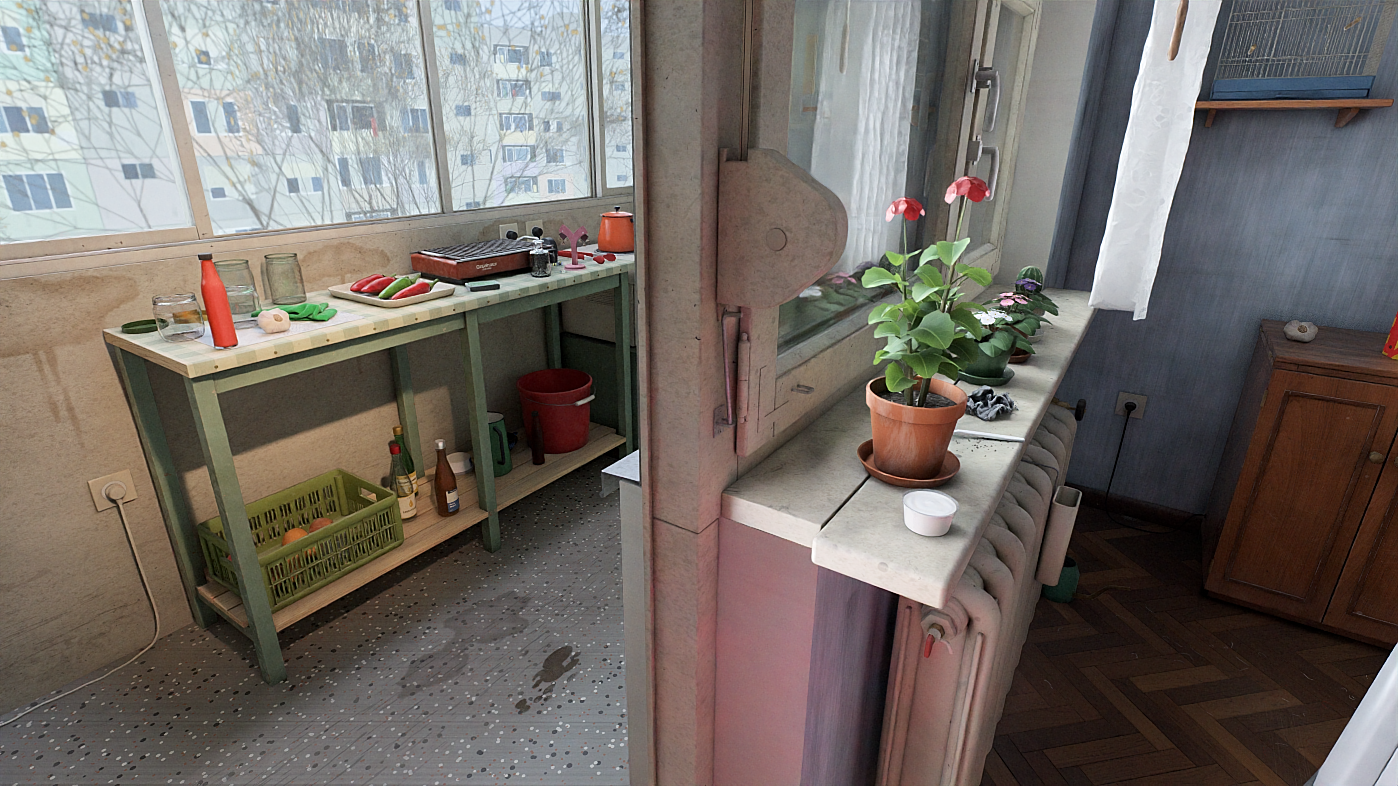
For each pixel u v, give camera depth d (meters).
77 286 1.592
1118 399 2.434
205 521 1.835
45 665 1.686
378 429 2.313
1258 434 1.862
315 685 1.731
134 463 1.755
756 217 0.695
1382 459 1.711
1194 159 2.136
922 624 0.972
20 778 1.481
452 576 2.154
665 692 0.950
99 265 1.624
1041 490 1.327
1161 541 2.371
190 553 1.854
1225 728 1.630
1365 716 0.764
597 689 1.725
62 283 1.570
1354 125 1.921
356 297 1.898
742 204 0.699
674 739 0.969
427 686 1.730
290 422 2.063
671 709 0.953
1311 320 2.090
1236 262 2.150
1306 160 1.996
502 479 2.421
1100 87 2.154
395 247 2.232
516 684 1.738
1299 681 1.771
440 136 2.346
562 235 2.375
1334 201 1.987
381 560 1.963
